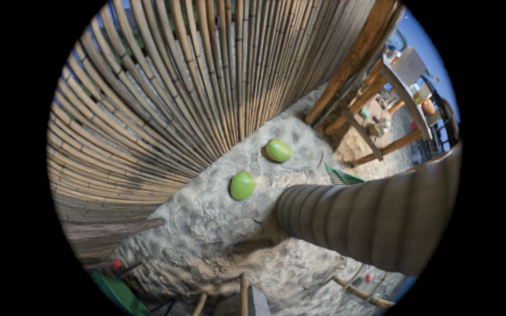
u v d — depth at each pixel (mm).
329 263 645
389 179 193
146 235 619
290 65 547
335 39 559
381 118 707
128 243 532
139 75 164
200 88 336
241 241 711
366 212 195
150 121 274
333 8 271
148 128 288
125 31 61
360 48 338
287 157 825
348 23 431
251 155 931
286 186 870
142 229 439
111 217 307
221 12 166
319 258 669
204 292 501
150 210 641
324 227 333
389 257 74
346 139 1067
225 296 507
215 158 845
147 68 166
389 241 94
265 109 803
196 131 476
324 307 405
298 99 1173
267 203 818
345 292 461
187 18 136
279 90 719
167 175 558
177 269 558
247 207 800
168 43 159
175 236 666
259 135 993
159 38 137
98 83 83
